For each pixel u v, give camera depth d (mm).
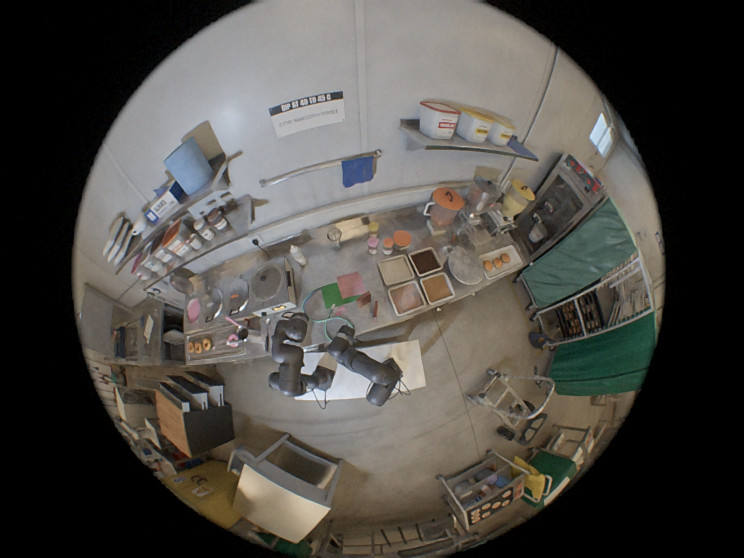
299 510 380
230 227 692
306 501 450
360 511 761
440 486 921
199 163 375
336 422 1409
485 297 1948
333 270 1139
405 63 366
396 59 347
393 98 528
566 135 611
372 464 1166
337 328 986
